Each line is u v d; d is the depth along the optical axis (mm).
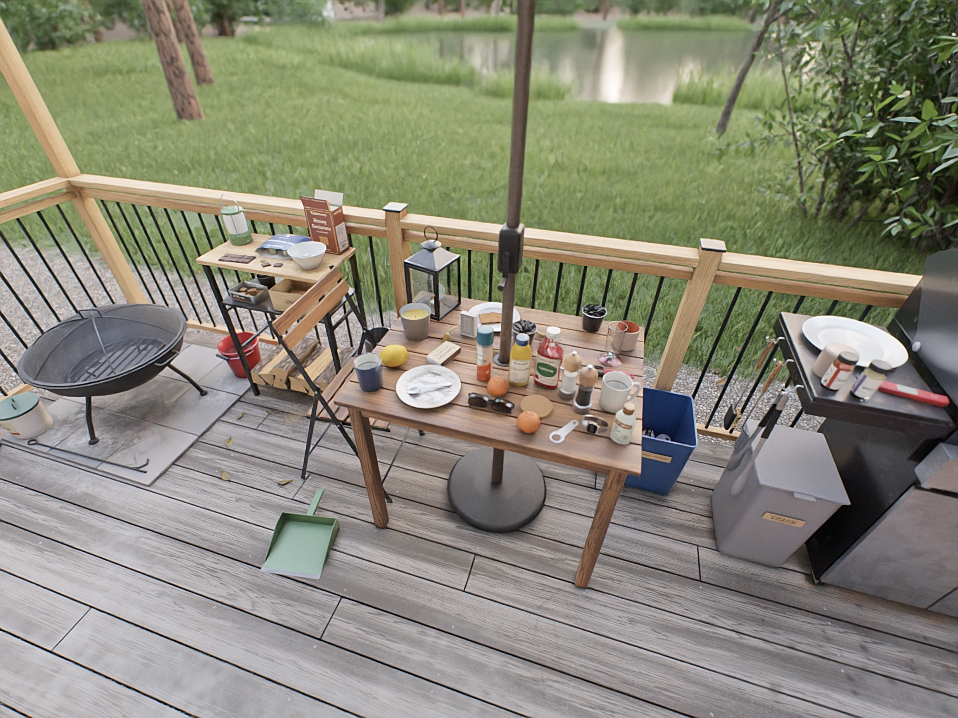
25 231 2207
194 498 1941
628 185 5330
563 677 1433
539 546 1775
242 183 5282
